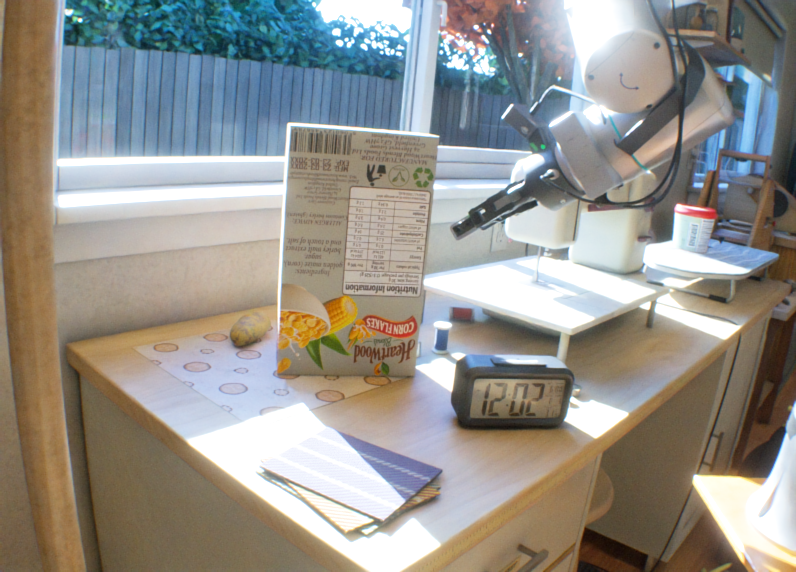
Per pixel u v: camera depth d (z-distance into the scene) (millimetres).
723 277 1400
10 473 842
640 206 676
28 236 260
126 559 875
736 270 1443
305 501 565
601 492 1142
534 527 769
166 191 982
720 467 1835
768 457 1517
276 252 1139
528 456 687
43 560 303
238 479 591
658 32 596
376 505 558
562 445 718
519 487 623
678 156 626
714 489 714
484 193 1495
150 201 884
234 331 909
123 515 848
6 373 813
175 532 738
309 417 732
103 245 877
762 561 574
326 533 524
